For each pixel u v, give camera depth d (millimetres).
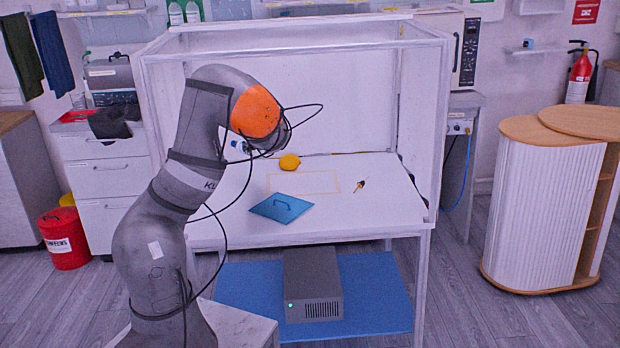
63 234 2616
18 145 2722
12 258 2864
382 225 1599
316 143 2166
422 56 1675
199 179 1065
